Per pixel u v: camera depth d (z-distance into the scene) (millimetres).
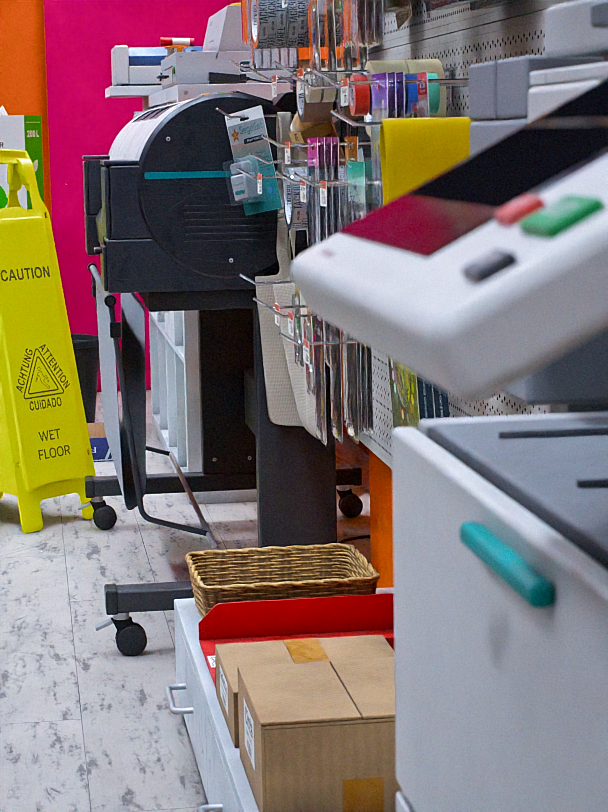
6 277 4698
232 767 2320
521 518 895
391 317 605
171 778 2869
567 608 802
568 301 550
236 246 3431
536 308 549
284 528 3558
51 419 4763
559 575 812
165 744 3031
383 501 3384
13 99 7232
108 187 3386
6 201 6319
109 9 7092
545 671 841
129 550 4468
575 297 550
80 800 2779
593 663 767
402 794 1210
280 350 3468
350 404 2790
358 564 3089
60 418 4786
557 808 829
